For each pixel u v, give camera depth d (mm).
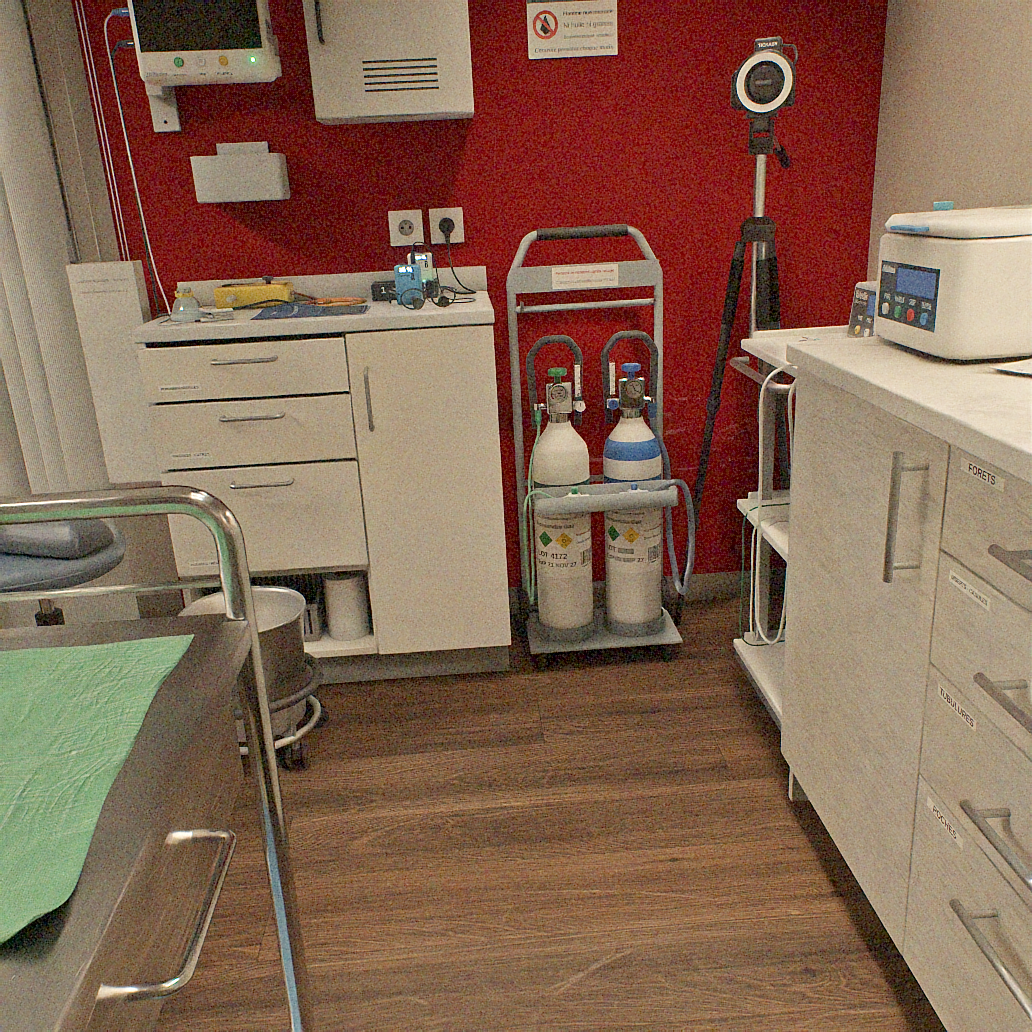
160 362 2085
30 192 2238
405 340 2102
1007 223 1287
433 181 2394
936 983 1276
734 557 2770
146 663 787
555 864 1751
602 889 1684
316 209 2399
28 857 561
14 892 533
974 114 1982
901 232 1460
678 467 2672
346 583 2344
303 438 2157
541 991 1481
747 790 1931
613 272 2367
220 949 1599
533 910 1644
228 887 1740
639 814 1875
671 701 2271
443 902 1673
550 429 2339
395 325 2088
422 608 2307
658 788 1951
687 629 2626
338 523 2226
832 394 1482
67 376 2372
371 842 1837
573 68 2333
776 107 2037
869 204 2478
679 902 1645
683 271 2502
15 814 601
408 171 2384
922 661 1243
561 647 2433
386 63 2132
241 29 2013
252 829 1894
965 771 1154
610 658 2489
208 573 2246
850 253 2514
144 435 2388
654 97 2365
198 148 2339
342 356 2104
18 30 2156
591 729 2172
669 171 2421
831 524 1522
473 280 2457
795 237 2492
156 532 2785
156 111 2295
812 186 2455
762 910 1619
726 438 2654
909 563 1230
